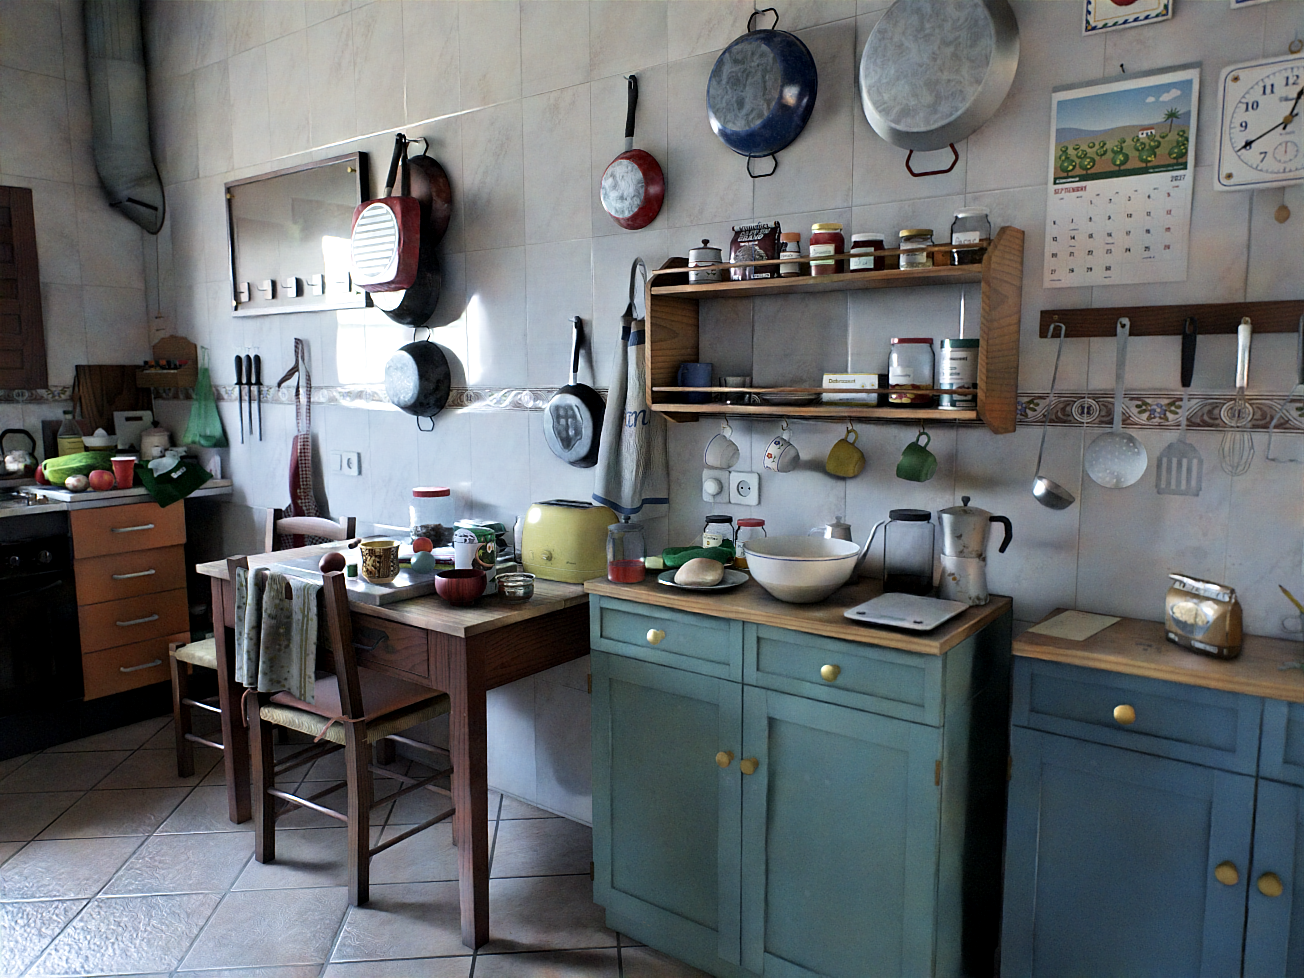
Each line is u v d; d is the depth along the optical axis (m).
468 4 2.730
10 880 2.495
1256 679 1.460
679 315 2.294
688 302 2.320
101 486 3.414
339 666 2.293
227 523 3.844
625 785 2.143
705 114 2.291
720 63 2.153
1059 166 1.822
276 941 2.223
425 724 3.198
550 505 2.500
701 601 1.931
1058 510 1.836
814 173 2.136
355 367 3.227
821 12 2.086
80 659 3.374
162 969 2.120
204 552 3.982
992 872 1.988
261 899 2.400
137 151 3.782
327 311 3.289
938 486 2.037
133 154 3.772
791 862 1.894
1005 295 1.808
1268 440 1.635
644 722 2.090
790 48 2.077
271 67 3.339
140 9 3.837
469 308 2.858
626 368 2.421
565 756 2.810
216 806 2.918
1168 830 1.579
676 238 2.379
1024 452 1.922
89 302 3.881
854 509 2.162
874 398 1.980
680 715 2.027
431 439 3.027
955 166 1.945
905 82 1.937
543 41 2.575
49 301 3.764
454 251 2.872
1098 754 1.626
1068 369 1.855
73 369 3.852
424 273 2.820
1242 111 1.604
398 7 2.910
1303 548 1.652
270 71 3.345
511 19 2.636
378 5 2.964
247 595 2.448
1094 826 1.650
